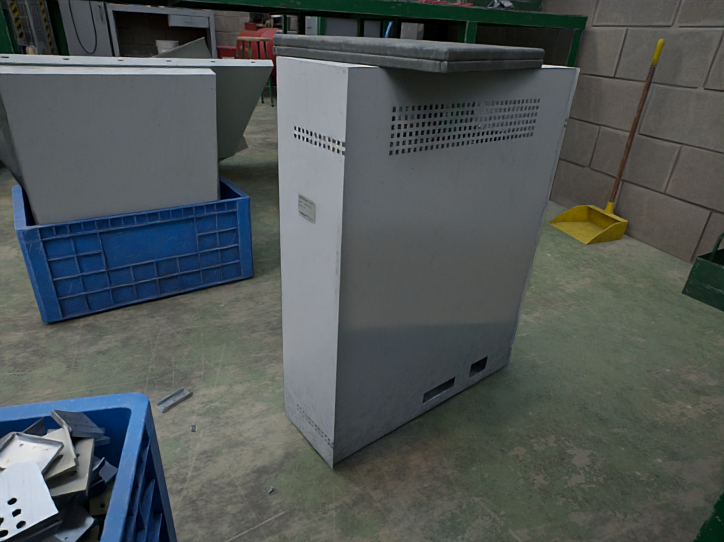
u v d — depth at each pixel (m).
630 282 1.696
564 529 0.822
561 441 1.003
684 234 1.877
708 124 1.749
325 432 0.881
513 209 0.945
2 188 2.223
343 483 0.882
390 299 0.816
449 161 0.771
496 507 0.853
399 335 0.873
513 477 0.914
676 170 1.877
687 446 1.010
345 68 0.583
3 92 0.986
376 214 0.716
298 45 0.689
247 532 0.786
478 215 0.879
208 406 1.040
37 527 0.375
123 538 0.420
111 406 0.534
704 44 1.729
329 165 0.661
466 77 0.721
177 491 0.847
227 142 1.622
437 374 1.013
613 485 0.910
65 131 1.087
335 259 0.708
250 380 1.124
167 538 0.616
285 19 4.610
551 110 0.893
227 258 1.498
